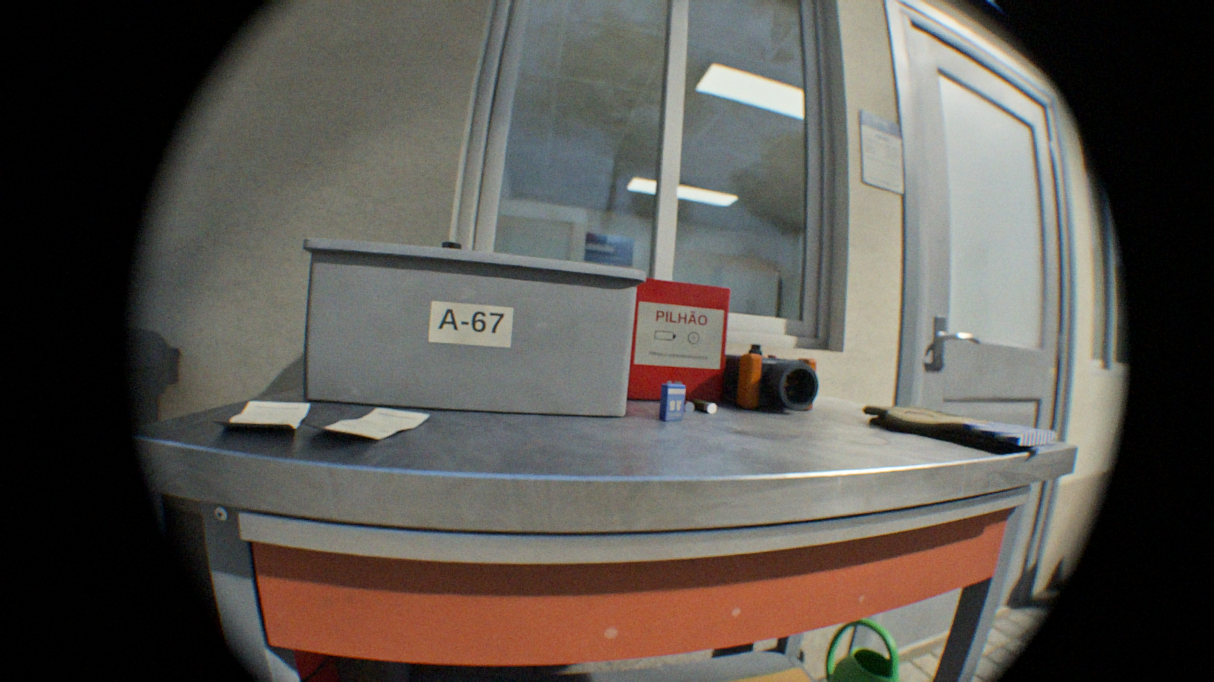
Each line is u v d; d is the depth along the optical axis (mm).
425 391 439
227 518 254
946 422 463
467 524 252
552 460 301
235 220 663
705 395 696
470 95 761
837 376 956
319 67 687
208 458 213
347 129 709
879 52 987
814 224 1018
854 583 373
